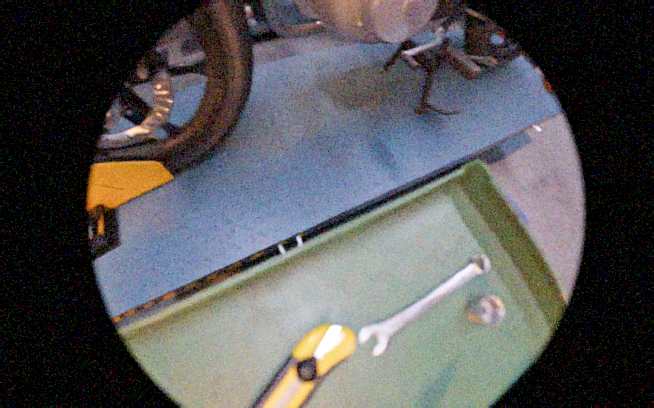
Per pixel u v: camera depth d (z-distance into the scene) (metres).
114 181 0.451
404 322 0.215
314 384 0.179
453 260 0.248
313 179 0.598
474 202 0.277
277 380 0.178
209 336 0.200
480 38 0.630
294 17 1.609
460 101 0.776
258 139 0.637
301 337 0.208
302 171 0.605
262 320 0.211
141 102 0.384
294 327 0.211
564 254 1.171
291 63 0.788
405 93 0.764
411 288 0.233
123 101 0.329
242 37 0.365
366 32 0.412
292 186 0.585
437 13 0.411
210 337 0.200
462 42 0.976
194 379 0.183
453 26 2.174
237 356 0.196
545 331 0.219
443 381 0.198
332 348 0.192
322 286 0.228
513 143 1.480
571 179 1.425
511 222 0.236
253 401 0.181
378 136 0.673
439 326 0.219
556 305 0.206
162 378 0.178
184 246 0.503
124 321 0.870
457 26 2.191
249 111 0.679
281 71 0.766
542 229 1.227
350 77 0.776
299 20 1.650
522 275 0.245
